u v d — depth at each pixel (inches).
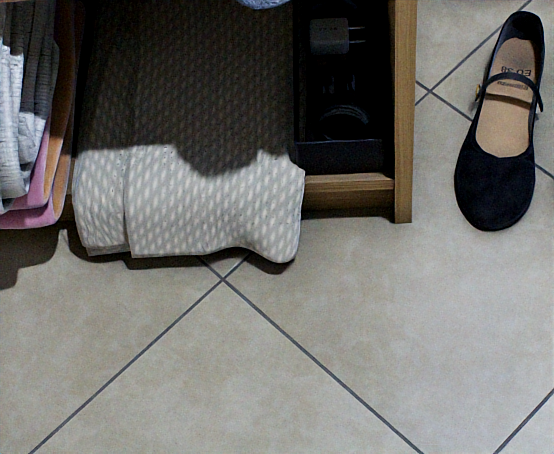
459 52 52.56
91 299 47.92
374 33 49.19
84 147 46.95
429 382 44.51
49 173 44.91
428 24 53.59
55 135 45.79
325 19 48.58
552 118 50.19
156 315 47.22
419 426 43.64
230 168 45.23
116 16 50.75
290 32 48.53
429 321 45.83
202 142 46.20
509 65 51.27
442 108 51.06
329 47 48.24
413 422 43.74
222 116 46.92
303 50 48.26
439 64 52.33
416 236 47.87
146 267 48.44
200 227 46.00
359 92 46.42
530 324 45.31
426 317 45.93
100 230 46.65
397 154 43.79
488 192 47.29
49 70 45.28
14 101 39.30
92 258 48.94
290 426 44.17
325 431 43.92
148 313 47.31
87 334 47.10
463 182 47.95
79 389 45.87
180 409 44.99
